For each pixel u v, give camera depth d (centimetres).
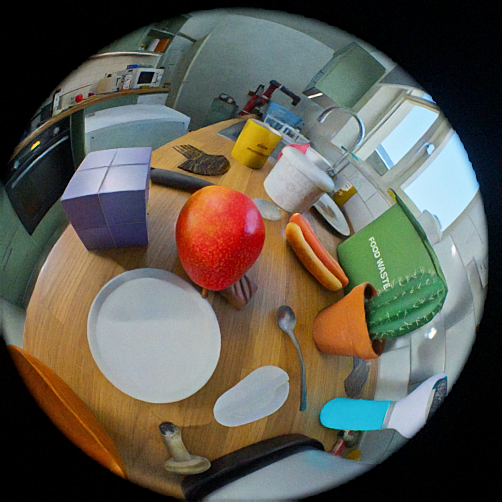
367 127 52.8
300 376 11.6
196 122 218.3
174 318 10.4
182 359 9.2
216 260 9.3
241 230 9.0
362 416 5.6
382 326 9.2
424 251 9.9
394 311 8.2
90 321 6.9
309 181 20.0
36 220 32.3
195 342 10.2
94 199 6.2
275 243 20.4
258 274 16.7
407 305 7.2
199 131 30.3
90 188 5.8
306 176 19.2
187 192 17.9
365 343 9.0
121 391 5.9
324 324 14.6
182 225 9.4
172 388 7.6
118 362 6.8
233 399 9.0
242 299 13.0
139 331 8.8
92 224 7.6
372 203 38.8
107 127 25.9
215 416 7.6
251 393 9.8
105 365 6.1
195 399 8.2
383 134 49.7
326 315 15.1
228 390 9.5
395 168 37.5
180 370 8.7
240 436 7.1
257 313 14.4
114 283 9.2
